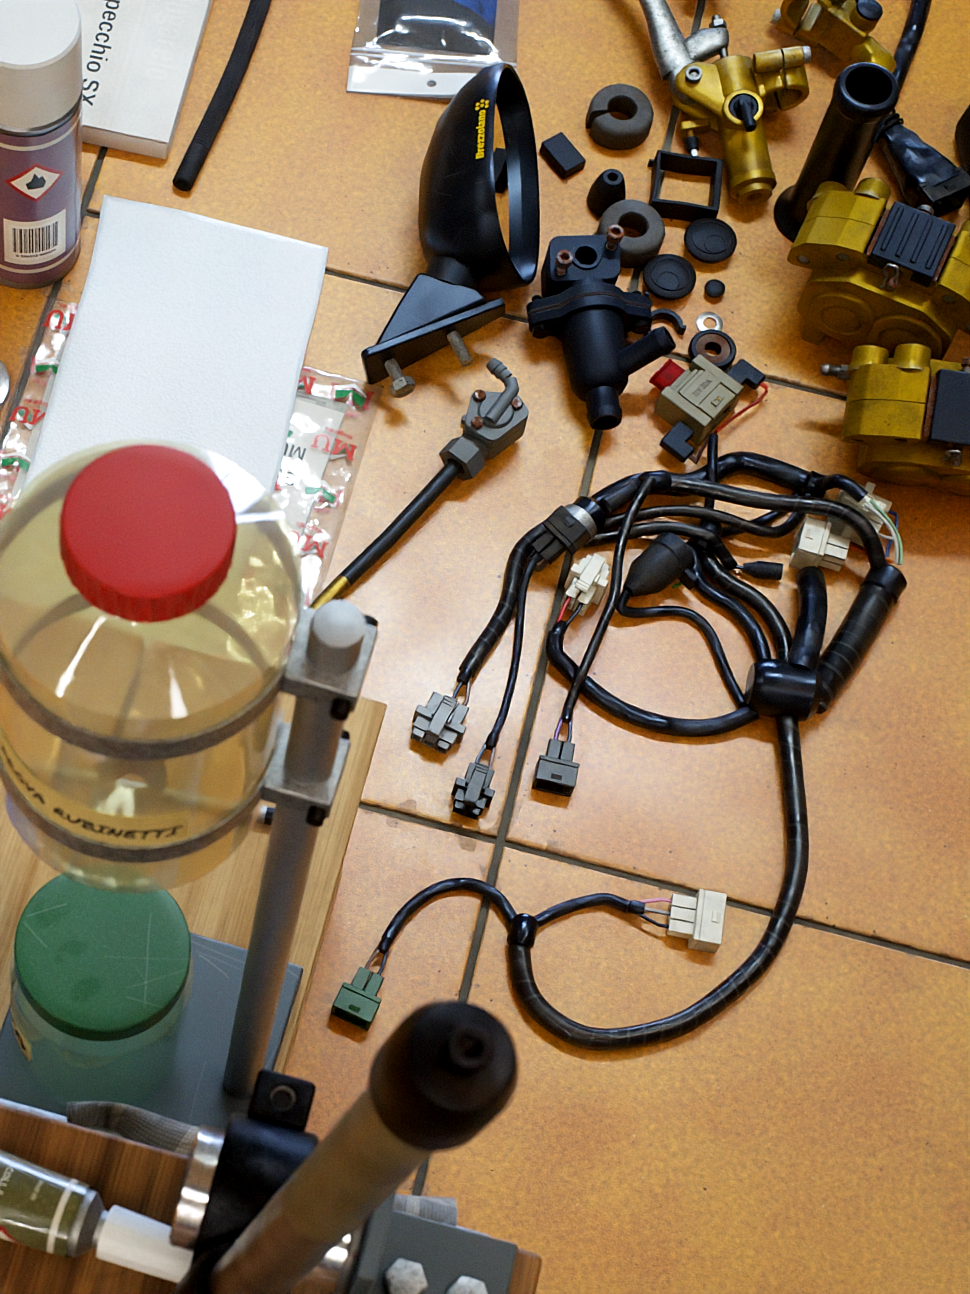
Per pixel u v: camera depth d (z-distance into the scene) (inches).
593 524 59.31
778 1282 53.31
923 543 60.19
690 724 57.81
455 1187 53.96
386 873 56.69
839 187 60.78
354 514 60.20
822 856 57.05
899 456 58.85
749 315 62.56
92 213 63.52
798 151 64.50
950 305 59.43
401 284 62.74
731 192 63.38
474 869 56.77
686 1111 54.70
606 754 57.92
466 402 61.45
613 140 64.02
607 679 58.65
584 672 58.00
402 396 60.73
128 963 41.62
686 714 58.35
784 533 59.61
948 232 59.42
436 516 60.22
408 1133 23.37
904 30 65.60
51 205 59.65
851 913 56.54
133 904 42.02
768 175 62.90
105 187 63.67
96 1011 41.29
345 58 65.36
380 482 60.55
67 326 62.07
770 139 64.62
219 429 60.57
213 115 63.96
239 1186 32.94
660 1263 53.42
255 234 63.07
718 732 57.88
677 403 60.54
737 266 63.11
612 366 60.33
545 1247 53.50
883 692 58.66
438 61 65.38
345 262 62.94
